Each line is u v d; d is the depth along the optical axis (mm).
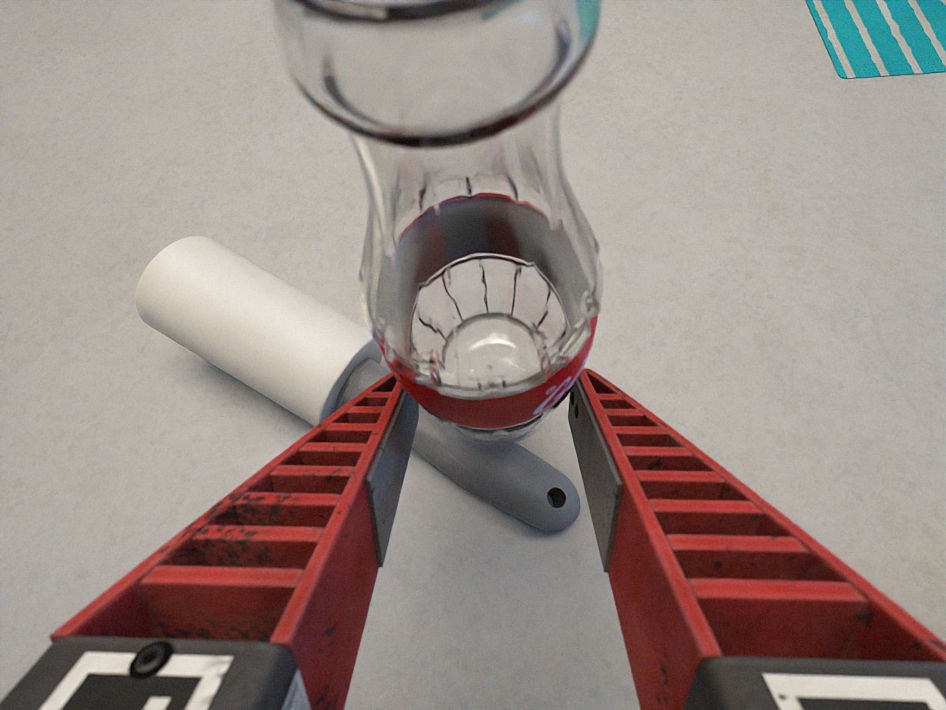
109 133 322
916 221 261
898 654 57
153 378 250
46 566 217
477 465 197
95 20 371
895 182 272
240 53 346
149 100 332
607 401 115
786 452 218
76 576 215
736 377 233
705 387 232
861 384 228
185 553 70
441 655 195
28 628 208
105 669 51
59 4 381
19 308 272
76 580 214
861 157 280
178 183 301
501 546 210
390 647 197
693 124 297
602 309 251
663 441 100
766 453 219
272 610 65
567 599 200
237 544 71
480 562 208
